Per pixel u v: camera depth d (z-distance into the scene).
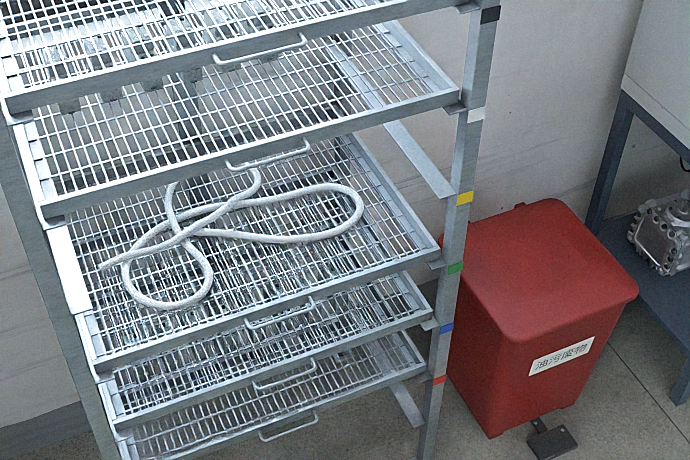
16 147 1.372
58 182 1.448
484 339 1.778
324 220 1.413
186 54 0.925
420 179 1.903
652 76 1.790
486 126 1.878
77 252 1.565
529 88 1.855
